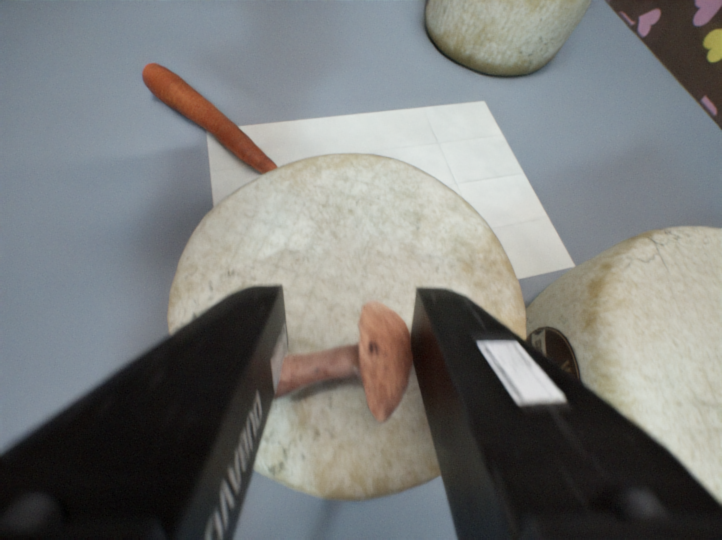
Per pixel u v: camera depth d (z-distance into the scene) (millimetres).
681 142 358
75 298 228
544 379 68
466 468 58
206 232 150
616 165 334
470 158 318
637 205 314
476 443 54
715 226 313
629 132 356
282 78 338
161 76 284
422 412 128
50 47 324
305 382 100
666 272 166
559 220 298
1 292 225
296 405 125
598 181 322
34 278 231
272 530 187
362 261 152
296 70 345
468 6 319
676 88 397
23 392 202
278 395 101
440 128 330
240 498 65
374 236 158
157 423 56
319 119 319
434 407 80
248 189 162
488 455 52
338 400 127
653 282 163
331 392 128
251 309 89
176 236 255
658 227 306
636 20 434
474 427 57
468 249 160
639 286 161
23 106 291
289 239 153
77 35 334
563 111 360
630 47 424
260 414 78
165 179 275
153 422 56
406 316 143
